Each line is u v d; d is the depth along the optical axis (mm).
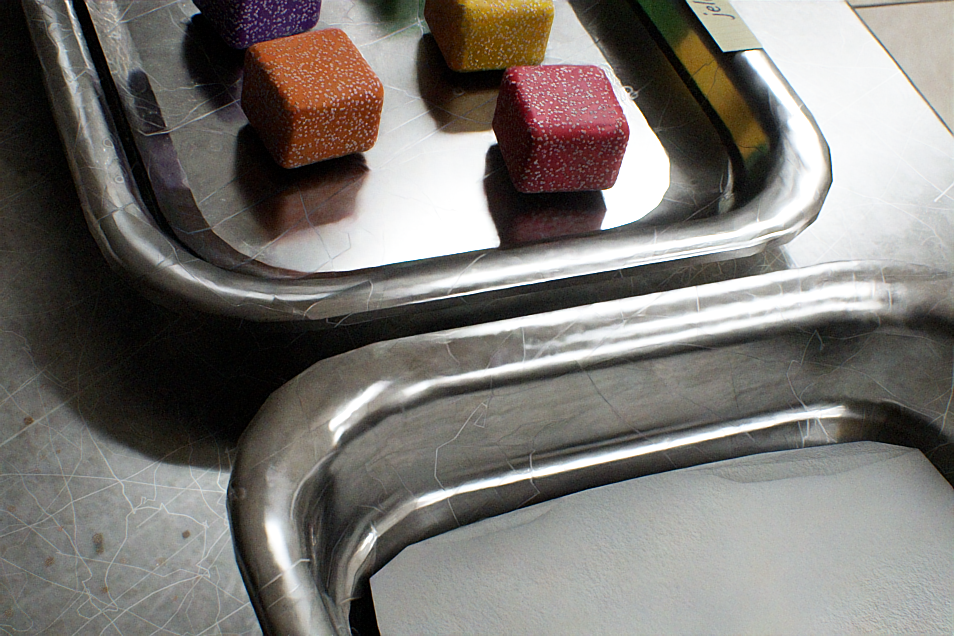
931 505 330
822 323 329
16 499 316
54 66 367
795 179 381
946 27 773
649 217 392
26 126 383
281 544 271
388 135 397
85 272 357
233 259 363
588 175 387
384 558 304
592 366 311
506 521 312
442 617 297
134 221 340
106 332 347
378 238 375
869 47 454
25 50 400
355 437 292
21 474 320
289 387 292
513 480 316
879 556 320
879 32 760
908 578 317
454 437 308
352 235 374
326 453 287
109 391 337
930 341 333
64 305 350
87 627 301
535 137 376
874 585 315
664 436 328
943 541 324
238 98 398
